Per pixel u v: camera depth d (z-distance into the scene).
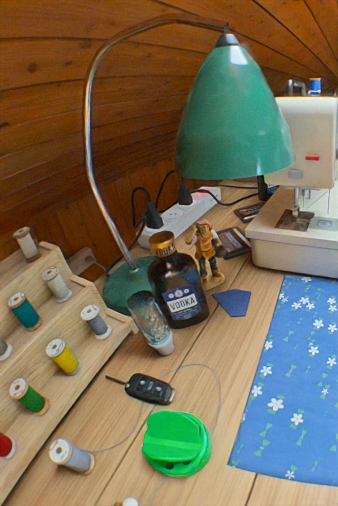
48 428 0.143
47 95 0.291
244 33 0.571
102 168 0.809
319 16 0.703
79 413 0.182
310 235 0.376
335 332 0.308
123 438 0.172
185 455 0.150
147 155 1.106
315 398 0.229
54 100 0.317
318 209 0.455
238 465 0.165
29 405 0.143
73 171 0.632
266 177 0.348
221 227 0.563
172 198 1.559
